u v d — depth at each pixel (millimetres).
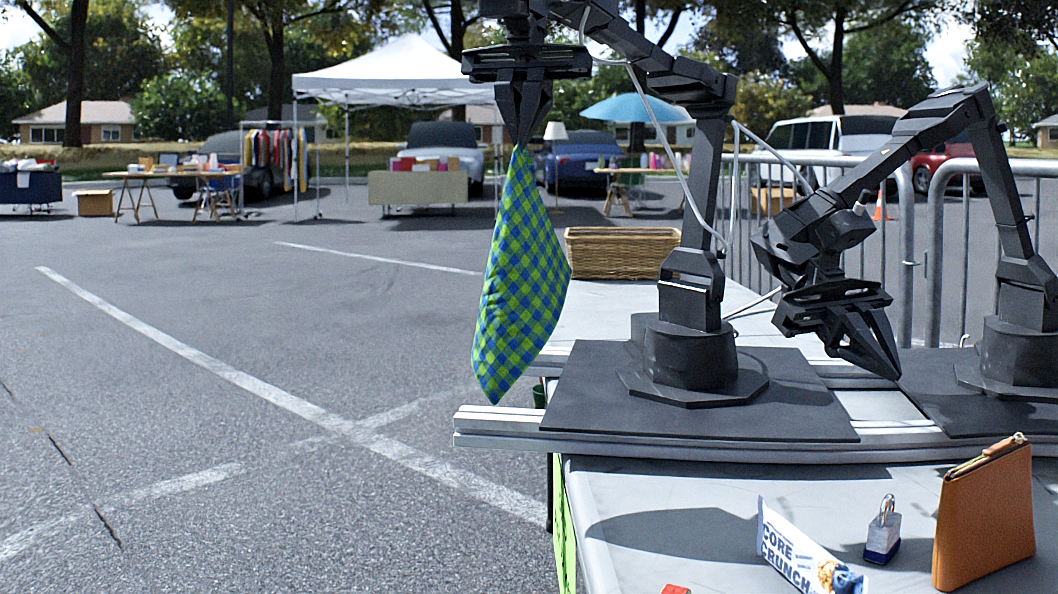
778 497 725
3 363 3282
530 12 764
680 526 675
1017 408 801
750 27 29653
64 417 2622
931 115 873
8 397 2822
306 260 6961
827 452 799
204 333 4125
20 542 1799
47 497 2000
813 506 699
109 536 1792
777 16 31768
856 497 710
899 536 597
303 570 1713
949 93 893
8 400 2787
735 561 605
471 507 2103
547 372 1135
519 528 1979
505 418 862
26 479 2115
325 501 2117
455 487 2234
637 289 1837
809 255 773
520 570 1760
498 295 709
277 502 2090
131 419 2676
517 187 729
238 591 1585
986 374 904
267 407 2928
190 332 4136
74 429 2510
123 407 2802
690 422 830
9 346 3577
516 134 750
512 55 773
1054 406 796
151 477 2174
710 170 982
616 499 734
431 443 2581
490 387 710
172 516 1928
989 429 747
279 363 3560
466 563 1791
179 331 4150
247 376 3338
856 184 828
